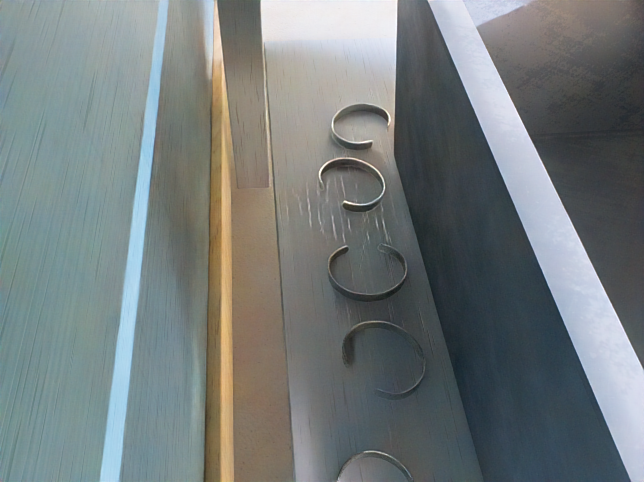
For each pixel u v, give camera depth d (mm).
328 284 502
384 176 583
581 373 193
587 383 189
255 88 717
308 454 414
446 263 429
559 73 567
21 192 155
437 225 442
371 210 555
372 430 426
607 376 190
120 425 238
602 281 509
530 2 514
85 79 218
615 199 569
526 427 302
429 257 485
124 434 244
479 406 388
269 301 729
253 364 677
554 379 258
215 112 758
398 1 480
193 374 456
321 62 695
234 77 703
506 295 307
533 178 243
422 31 414
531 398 289
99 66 239
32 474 152
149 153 332
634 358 194
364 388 445
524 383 296
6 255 144
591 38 545
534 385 283
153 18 371
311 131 620
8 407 141
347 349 465
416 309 490
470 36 306
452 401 441
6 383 140
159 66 383
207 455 491
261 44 674
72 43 205
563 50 550
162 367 334
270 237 791
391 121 634
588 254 526
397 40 504
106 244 234
